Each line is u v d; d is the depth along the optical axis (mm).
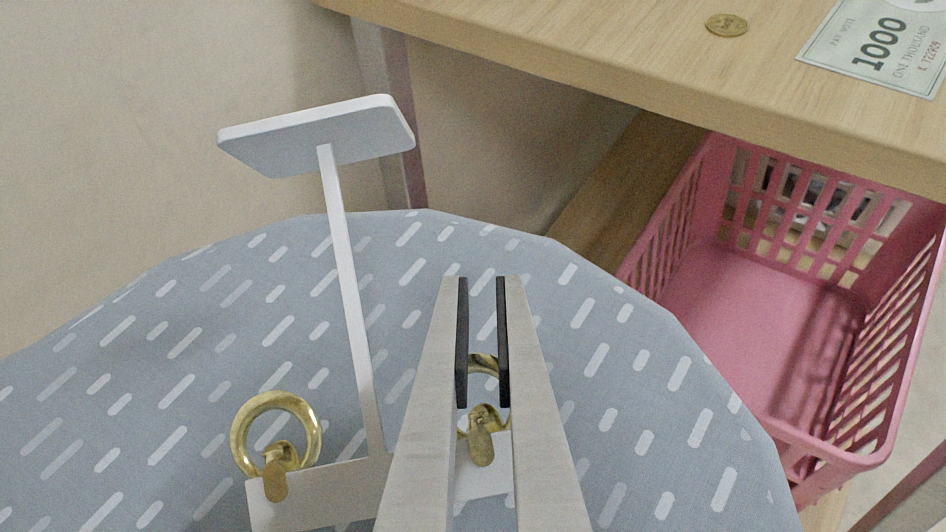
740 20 433
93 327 227
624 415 197
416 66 715
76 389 212
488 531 177
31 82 391
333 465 151
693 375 204
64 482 192
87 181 445
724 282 1047
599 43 427
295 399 157
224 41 494
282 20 534
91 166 443
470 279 232
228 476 191
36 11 379
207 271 240
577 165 1305
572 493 103
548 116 1083
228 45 499
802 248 1008
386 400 204
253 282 236
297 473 152
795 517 178
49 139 413
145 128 467
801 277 1040
